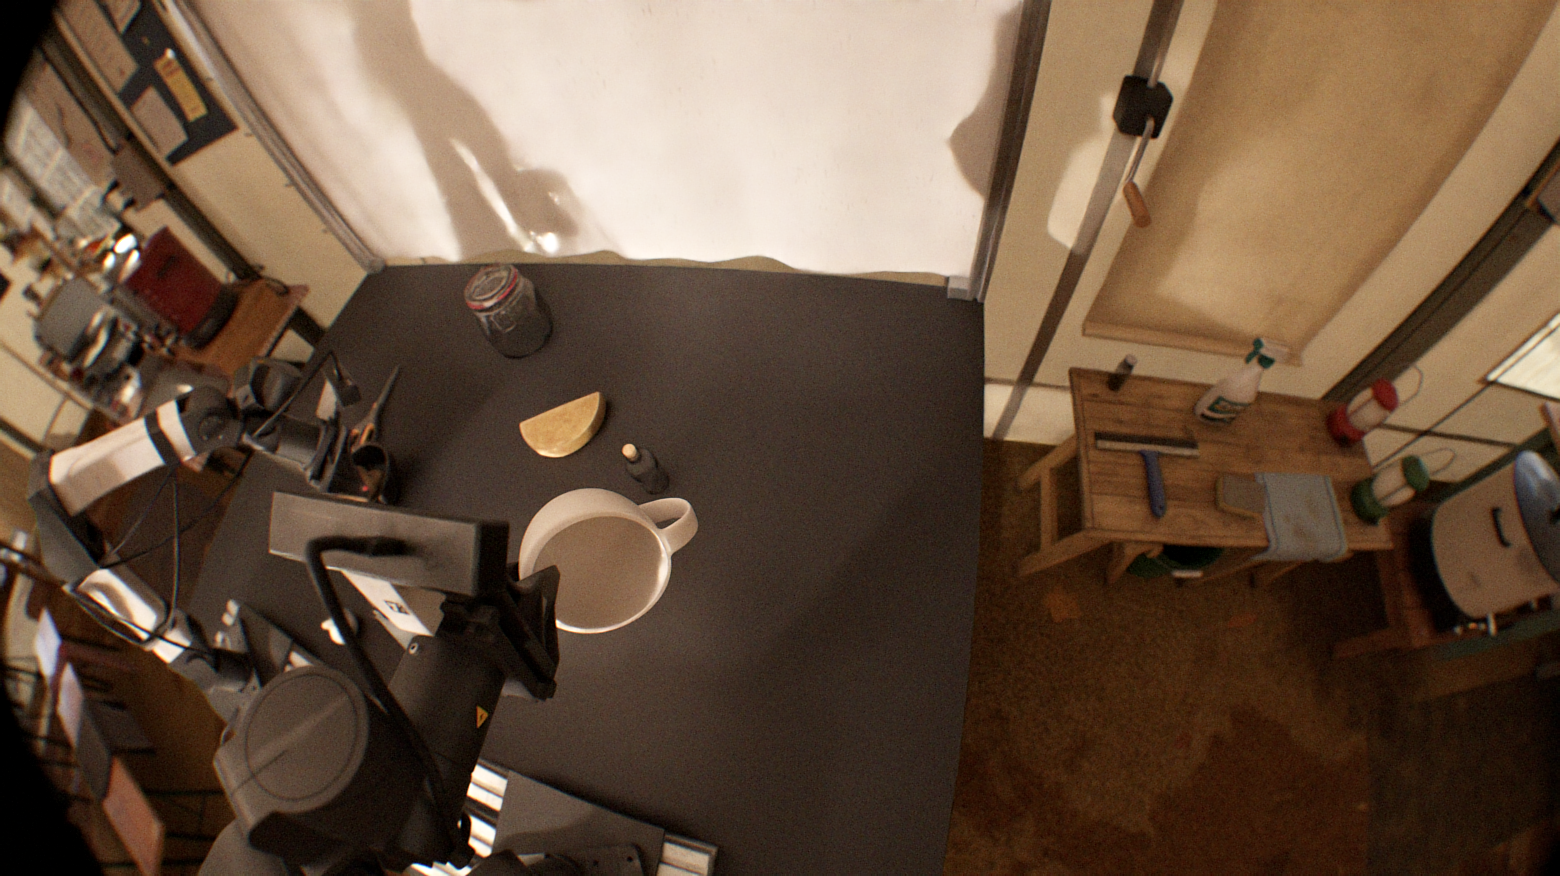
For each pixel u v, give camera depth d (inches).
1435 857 26.19
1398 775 34.11
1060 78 26.34
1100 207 32.98
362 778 4.41
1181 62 23.21
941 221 29.58
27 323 60.28
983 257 28.84
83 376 49.37
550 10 20.62
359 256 37.93
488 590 6.89
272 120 25.99
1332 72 19.50
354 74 23.52
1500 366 31.82
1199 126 25.66
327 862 4.07
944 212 28.93
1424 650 41.12
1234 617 49.17
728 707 20.73
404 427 29.92
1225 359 43.87
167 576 57.83
